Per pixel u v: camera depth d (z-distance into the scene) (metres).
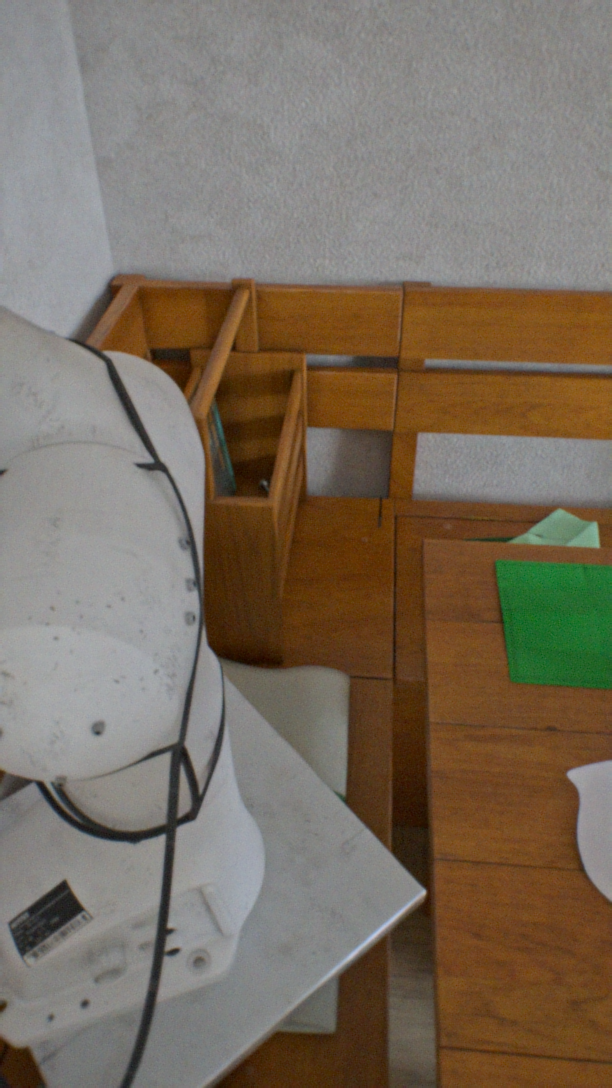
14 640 0.282
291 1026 0.798
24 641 0.282
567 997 0.552
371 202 1.181
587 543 1.347
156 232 1.237
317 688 1.093
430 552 0.914
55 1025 0.518
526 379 1.294
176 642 0.318
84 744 0.297
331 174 1.160
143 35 1.066
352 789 1.006
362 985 0.828
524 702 0.748
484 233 1.196
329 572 1.317
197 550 0.356
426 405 1.336
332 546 1.368
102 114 1.134
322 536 1.389
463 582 0.875
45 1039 0.519
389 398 1.329
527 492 1.498
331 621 1.231
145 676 0.299
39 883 0.508
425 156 1.133
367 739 1.063
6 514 0.324
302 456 1.394
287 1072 0.769
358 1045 0.786
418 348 1.268
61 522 0.315
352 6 1.025
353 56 1.061
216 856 0.521
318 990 0.549
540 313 1.218
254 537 1.005
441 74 1.066
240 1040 0.518
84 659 0.286
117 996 0.531
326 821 0.638
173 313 1.263
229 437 1.382
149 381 0.422
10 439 0.365
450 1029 0.537
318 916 0.580
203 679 0.396
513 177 1.141
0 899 0.521
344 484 1.523
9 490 0.339
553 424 1.337
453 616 0.835
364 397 1.332
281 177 1.169
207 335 1.283
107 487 0.338
